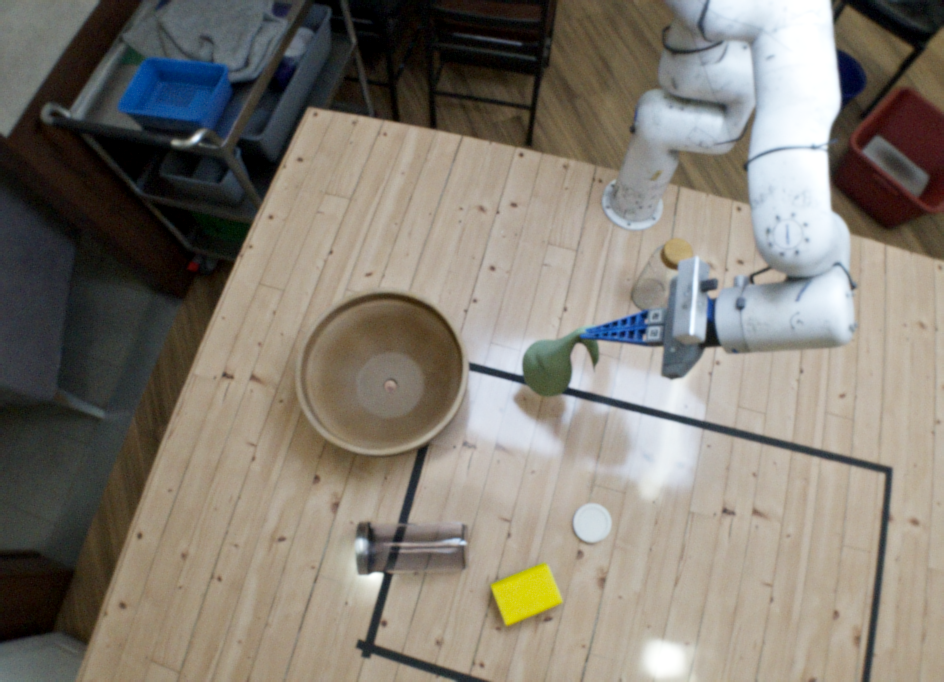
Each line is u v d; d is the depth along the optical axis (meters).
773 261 0.522
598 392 1.043
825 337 0.535
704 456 1.000
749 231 1.140
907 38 1.914
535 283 1.114
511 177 1.192
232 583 0.952
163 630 0.927
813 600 0.913
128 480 1.876
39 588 1.630
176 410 1.053
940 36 2.442
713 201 1.164
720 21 0.532
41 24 1.187
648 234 1.142
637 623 0.916
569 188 1.180
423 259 1.137
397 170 1.205
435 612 0.932
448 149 1.219
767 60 0.541
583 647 0.907
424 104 2.335
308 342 0.958
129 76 1.358
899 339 1.058
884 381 1.032
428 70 2.025
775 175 0.506
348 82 2.388
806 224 0.489
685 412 1.027
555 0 1.931
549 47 2.280
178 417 1.049
